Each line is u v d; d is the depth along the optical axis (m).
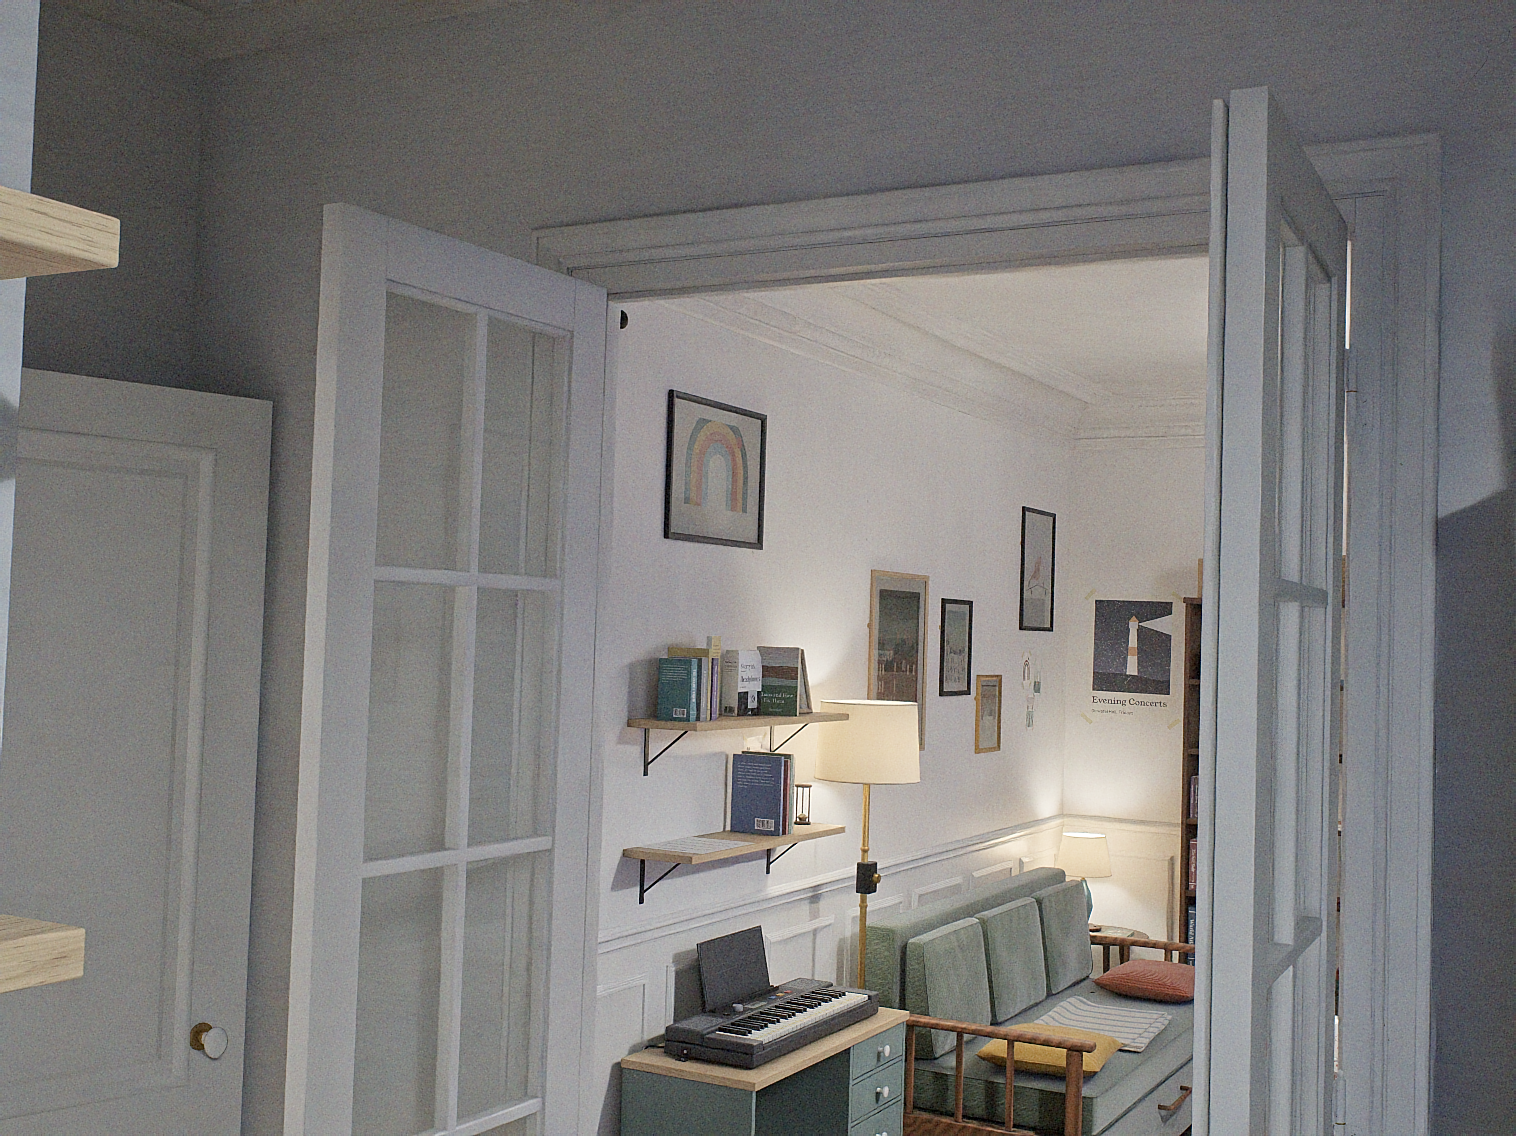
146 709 2.857
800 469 5.424
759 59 2.615
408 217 2.941
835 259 2.532
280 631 3.034
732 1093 4.296
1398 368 2.122
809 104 2.567
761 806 4.934
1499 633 2.062
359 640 2.235
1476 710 2.070
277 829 3.012
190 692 2.921
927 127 2.470
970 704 6.763
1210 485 1.622
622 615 4.506
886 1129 5.006
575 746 2.649
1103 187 2.317
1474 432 2.088
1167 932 7.537
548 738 2.610
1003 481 7.081
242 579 2.986
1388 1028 2.086
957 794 6.646
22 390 2.706
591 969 2.749
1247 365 1.630
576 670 2.650
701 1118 4.336
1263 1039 1.656
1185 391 7.361
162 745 2.878
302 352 3.045
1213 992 1.613
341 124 3.029
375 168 2.984
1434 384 2.092
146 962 2.854
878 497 5.962
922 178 2.469
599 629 2.763
